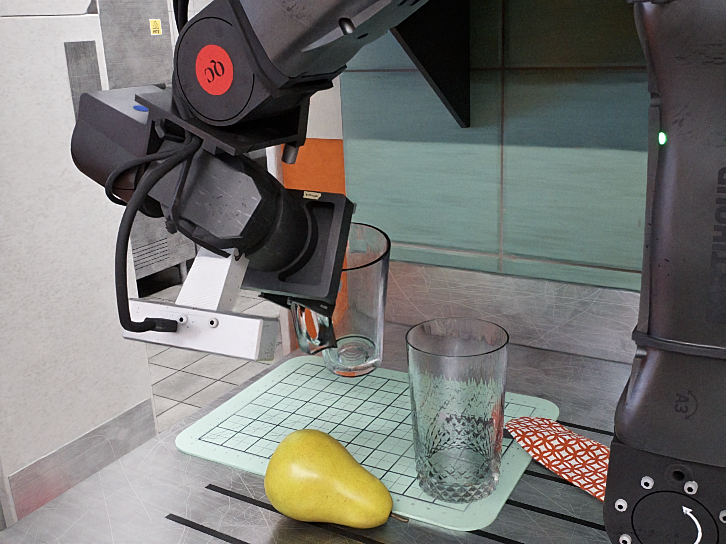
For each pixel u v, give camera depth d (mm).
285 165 977
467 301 878
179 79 421
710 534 330
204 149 442
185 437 691
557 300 820
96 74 1838
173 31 4636
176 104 421
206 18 399
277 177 976
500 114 800
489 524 555
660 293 315
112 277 1960
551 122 774
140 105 459
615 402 722
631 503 346
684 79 284
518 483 603
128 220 386
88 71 1817
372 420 706
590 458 626
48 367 1826
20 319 1744
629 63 719
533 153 793
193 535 558
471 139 824
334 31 361
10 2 1625
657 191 307
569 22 737
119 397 2030
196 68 412
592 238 787
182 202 433
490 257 853
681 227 301
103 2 3329
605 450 634
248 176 424
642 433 330
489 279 855
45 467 1851
